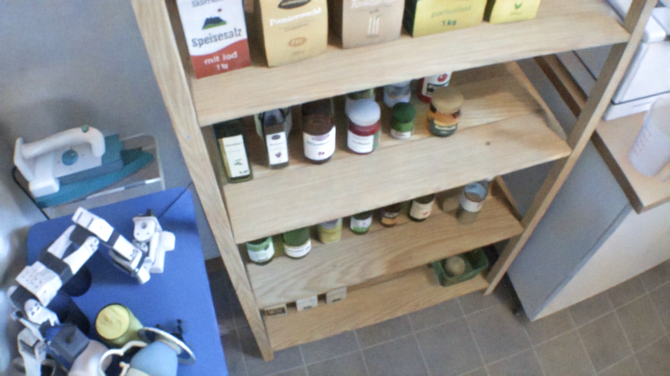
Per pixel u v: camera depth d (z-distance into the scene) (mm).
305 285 1371
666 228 1344
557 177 1217
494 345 1746
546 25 832
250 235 1027
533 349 1727
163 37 591
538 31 822
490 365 1706
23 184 1193
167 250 988
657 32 909
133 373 758
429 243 1429
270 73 770
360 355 1750
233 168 1049
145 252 881
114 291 941
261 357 1755
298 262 1409
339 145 1146
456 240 1432
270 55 753
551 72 1257
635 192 1035
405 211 1489
